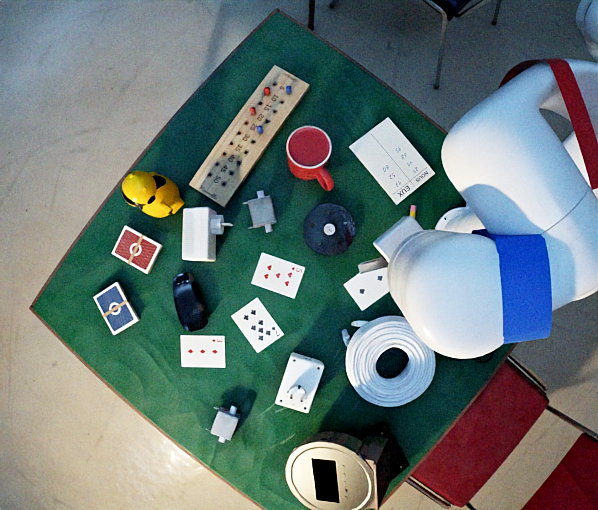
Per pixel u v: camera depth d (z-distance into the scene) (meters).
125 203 0.890
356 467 0.742
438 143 0.893
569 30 1.640
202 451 0.871
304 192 0.889
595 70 0.243
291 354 0.846
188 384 0.876
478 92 1.627
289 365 0.827
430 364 0.823
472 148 0.243
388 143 0.885
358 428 0.872
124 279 0.884
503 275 0.239
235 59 0.900
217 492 1.574
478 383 0.875
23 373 1.592
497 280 0.240
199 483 1.576
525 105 0.232
